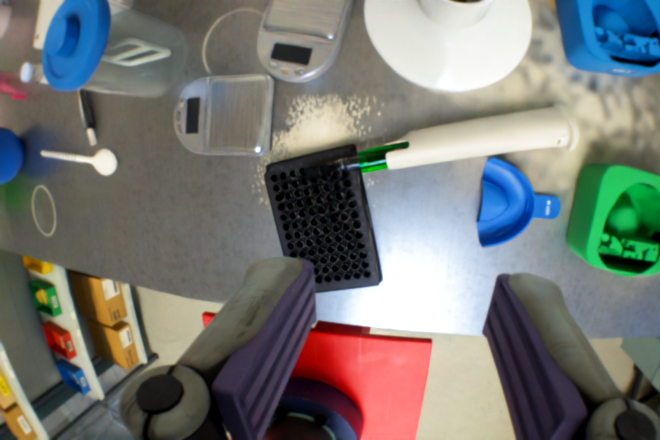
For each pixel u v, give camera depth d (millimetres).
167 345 1619
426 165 263
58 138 347
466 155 229
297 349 58
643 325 247
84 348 1145
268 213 303
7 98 363
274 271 60
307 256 299
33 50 326
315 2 231
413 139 235
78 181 353
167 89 294
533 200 235
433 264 282
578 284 256
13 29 328
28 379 1052
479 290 279
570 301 261
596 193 201
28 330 1096
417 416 429
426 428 1396
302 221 286
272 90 268
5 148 322
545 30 210
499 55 196
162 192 324
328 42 240
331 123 270
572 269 254
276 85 271
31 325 1116
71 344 1124
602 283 250
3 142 318
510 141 213
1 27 320
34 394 1070
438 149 228
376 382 427
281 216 289
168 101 297
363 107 262
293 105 273
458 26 178
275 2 237
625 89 203
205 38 273
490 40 192
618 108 210
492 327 61
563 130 200
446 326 294
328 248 288
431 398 1345
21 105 355
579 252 224
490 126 218
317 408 405
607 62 173
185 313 1520
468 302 284
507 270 269
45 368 1168
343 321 315
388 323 305
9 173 345
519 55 195
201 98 273
